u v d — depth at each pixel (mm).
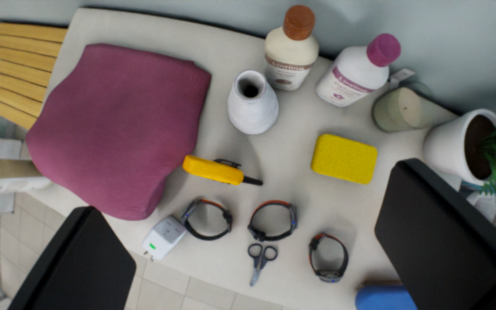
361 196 392
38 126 339
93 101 384
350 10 263
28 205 1357
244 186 405
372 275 390
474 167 273
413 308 330
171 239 350
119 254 62
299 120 399
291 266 400
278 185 401
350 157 359
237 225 406
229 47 406
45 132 333
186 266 413
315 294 397
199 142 410
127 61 401
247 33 427
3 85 608
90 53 406
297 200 399
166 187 415
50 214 1340
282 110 401
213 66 408
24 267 1372
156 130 348
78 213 52
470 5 160
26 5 475
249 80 273
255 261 398
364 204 391
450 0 170
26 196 1358
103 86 395
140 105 374
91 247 50
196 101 393
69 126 347
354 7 254
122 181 328
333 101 372
